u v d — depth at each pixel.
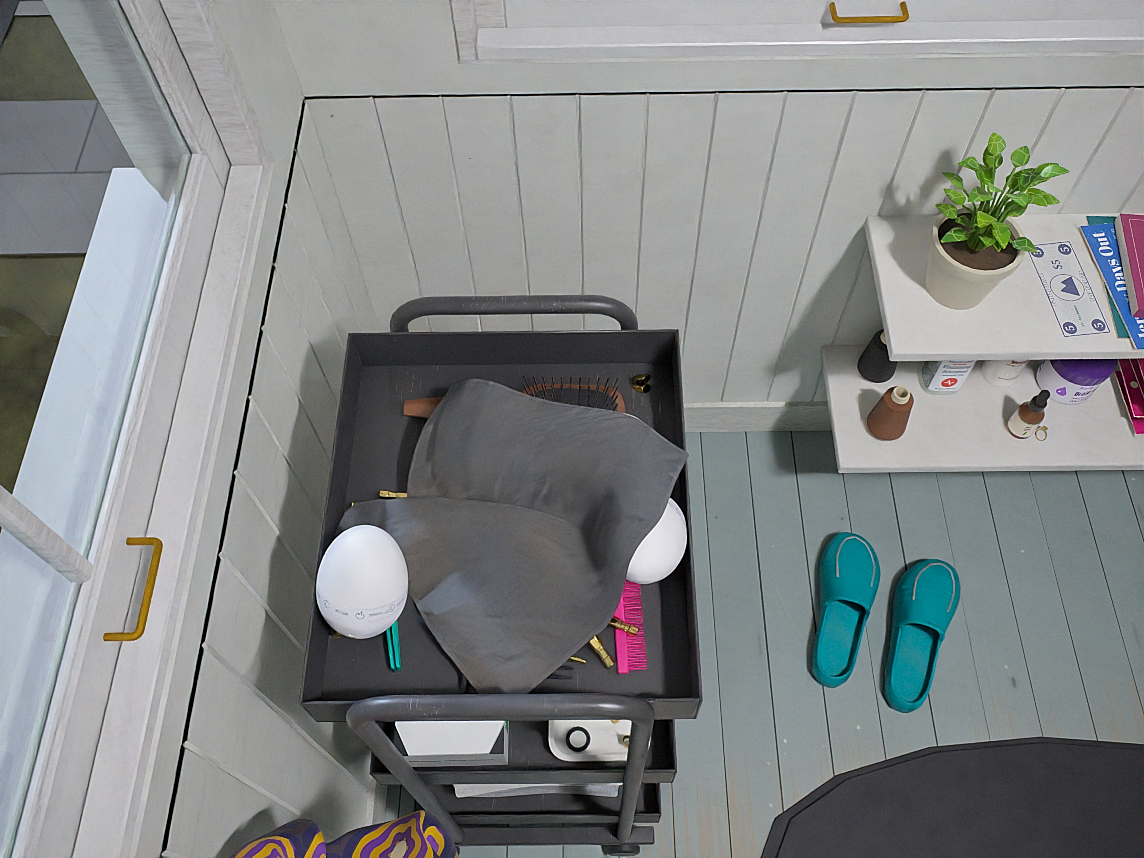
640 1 1.131
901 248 1.350
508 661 0.902
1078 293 1.308
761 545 1.767
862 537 1.724
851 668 1.608
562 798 1.437
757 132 1.244
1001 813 1.532
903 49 1.146
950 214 1.228
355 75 1.169
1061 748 1.579
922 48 1.145
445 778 1.127
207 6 0.906
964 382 1.613
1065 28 1.144
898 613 1.655
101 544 0.781
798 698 1.633
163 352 0.889
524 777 1.124
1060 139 1.257
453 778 1.127
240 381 0.970
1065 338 1.274
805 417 1.838
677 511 0.917
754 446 1.866
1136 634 1.679
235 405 0.955
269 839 0.864
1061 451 1.549
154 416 0.869
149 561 0.832
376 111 1.216
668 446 0.952
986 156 1.184
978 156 1.282
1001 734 1.600
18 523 0.673
